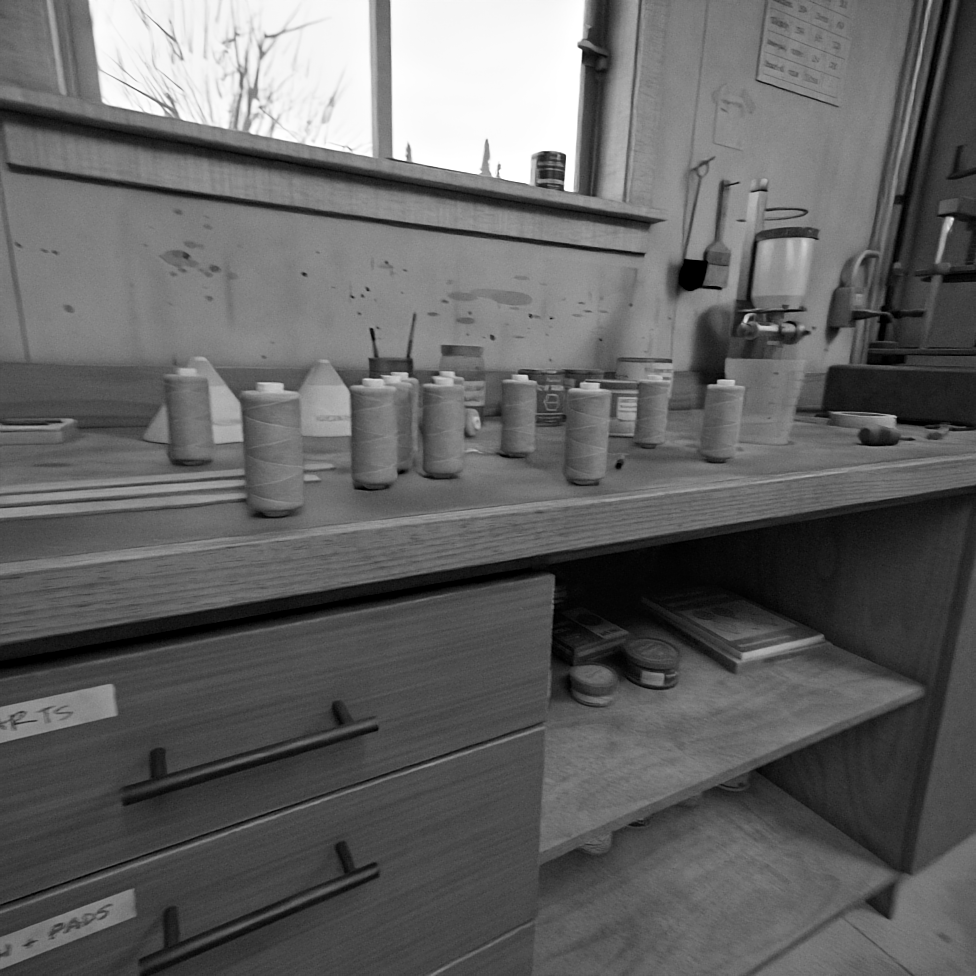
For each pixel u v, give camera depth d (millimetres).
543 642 595
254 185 938
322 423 883
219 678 449
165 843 457
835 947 1123
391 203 1041
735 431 743
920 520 1064
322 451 763
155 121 839
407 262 1089
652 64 1231
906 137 1674
